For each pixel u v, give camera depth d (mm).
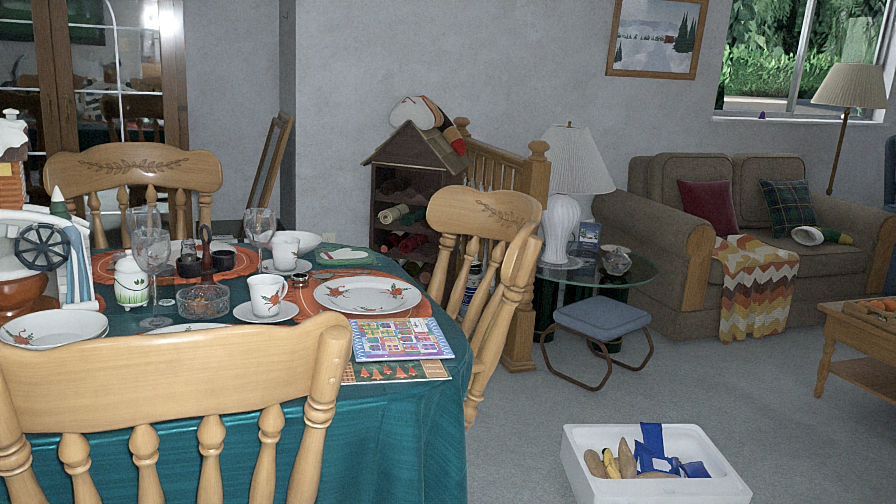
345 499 1367
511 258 1617
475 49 3654
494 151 3260
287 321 1626
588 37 3870
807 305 3865
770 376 3286
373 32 3439
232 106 3812
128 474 1176
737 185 4123
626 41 3940
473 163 3601
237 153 3894
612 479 2166
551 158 3163
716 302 3624
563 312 3071
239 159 3907
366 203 3685
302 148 3479
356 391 1324
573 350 3430
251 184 3971
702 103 4281
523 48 3750
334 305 1678
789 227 4019
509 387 3013
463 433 1482
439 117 3278
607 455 2286
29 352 887
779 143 4599
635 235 3792
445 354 1481
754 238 3701
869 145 4906
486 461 2464
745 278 3589
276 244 1907
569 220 3300
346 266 2045
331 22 3353
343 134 3533
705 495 2103
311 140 3483
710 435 2732
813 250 3835
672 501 2092
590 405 2904
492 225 2007
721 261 3542
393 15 3450
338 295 1773
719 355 3484
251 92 3826
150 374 912
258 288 1582
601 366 3274
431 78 3614
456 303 2065
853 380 2932
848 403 3070
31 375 893
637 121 4148
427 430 1443
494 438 2612
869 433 2826
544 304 3436
